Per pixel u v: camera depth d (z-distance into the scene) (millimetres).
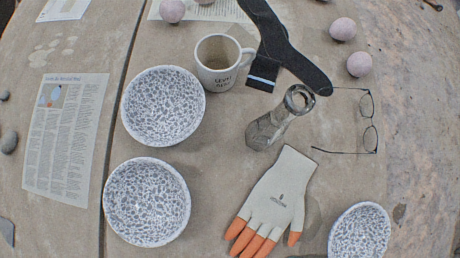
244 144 408
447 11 1775
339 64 465
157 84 408
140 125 385
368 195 389
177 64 446
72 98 417
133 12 481
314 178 396
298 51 464
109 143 407
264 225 351
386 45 1410
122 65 441
